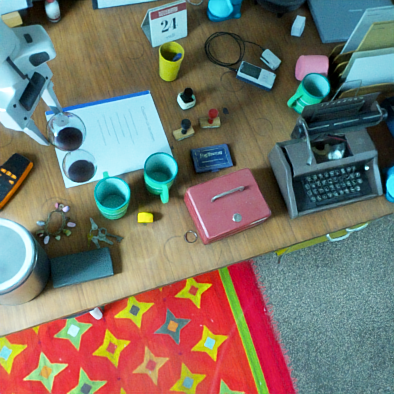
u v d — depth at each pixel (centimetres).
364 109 131.8
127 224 115.9
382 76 138.6
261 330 186.4
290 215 123.1
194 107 131.3
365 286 201.6
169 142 126.0
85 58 130.4
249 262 195.3
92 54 131.3
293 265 198.9
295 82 140.8
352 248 206.8
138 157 122.4
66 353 170.5
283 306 191.9
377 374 189.1
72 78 127.4
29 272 90.3
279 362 183.3
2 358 166.2
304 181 128.0
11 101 70.2
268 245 120.8
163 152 112.5
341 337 191.7
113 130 123.9
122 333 176.4
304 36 147.8
